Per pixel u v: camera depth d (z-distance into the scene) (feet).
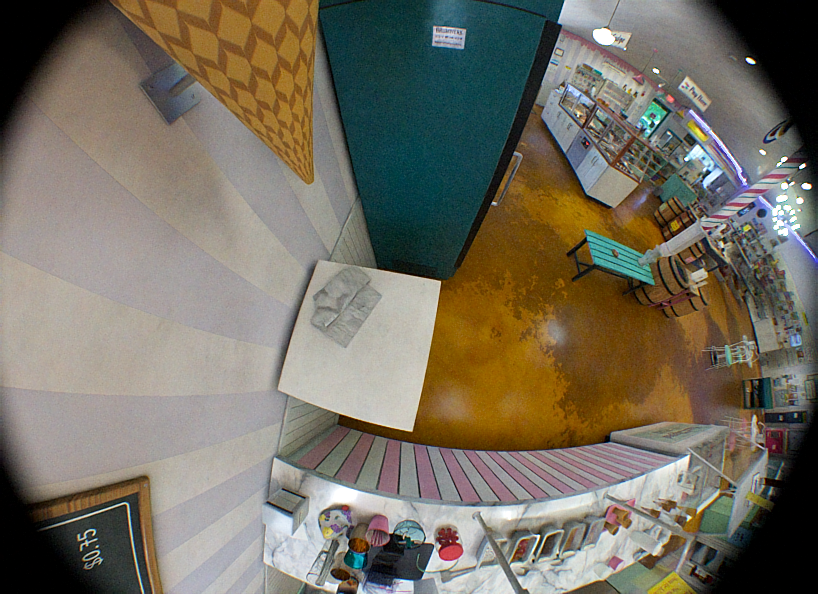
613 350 4.666
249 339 1.509
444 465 2.938
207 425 0.976
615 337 4.818
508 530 1.335
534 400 4.452
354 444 3.274
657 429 2.560
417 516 1.547
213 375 1.096
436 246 4.324
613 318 5.072
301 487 1.686
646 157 7.517
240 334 1.392
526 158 8.269
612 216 6.918
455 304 5.553
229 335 1.267
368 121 1.976
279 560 1.133
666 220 6.149
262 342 1.697
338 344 2.045
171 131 0.461
